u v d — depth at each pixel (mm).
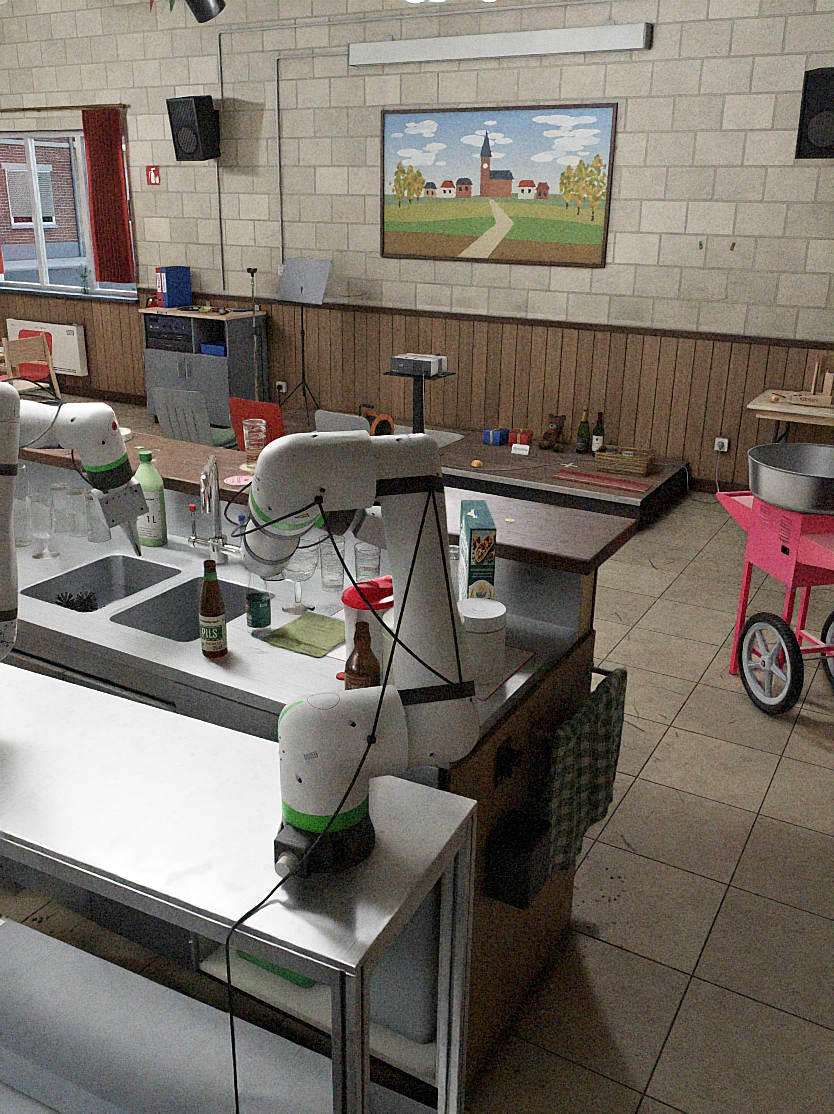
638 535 5671
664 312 6333
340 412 7838
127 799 1626
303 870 1417
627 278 6389
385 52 6654
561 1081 2146
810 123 5310
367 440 1493
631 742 3497
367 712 1430
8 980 2061
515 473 6160
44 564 2584
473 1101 2094
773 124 5706
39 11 8196
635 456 6320
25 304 9309
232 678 1991
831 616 3856
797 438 6139
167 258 8281
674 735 3548
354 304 7491
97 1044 1910
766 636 4374
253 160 7567
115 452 2205
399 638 1497
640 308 6403
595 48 5969
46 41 8254
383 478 1498
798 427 6117
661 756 3412
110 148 8098
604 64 6076
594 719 2152
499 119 6497
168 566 2588
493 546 1997
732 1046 2242
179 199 8036
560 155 6365
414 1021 2093
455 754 1478
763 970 2466
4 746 1775
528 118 6399
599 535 2326
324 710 1421
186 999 2020
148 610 2384
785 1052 2229
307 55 7054
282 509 1492
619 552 5391
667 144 6026
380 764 1433
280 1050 1903
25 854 1536
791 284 5905
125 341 8795
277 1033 2256
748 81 5703
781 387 6098
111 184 8195
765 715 3697
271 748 1783
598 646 4247
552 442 6736
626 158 6173
